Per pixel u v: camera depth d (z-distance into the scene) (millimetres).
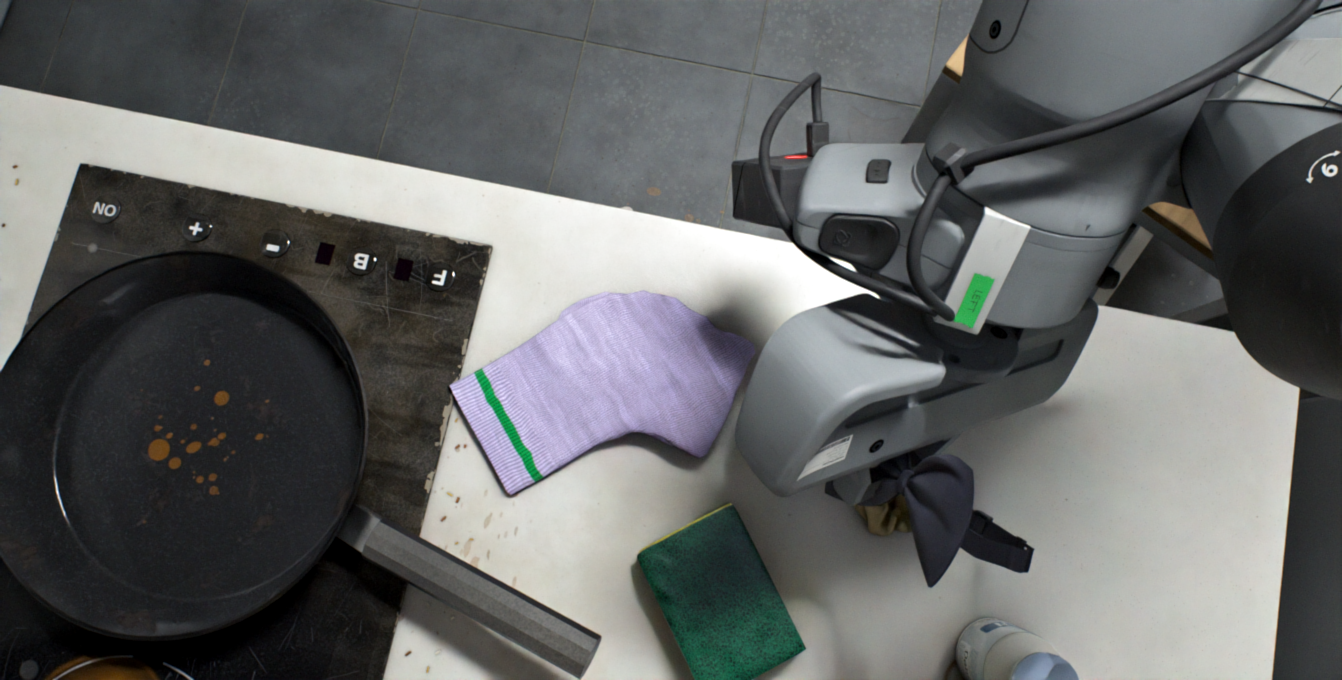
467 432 616
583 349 608
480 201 643
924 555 429
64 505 598
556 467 605
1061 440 615
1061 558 602
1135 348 626
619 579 600
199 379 612
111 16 1604
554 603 597
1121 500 609
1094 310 453
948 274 362
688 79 1585
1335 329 251
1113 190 333
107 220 634
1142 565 602
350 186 645
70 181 646
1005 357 412
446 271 628
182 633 546
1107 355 625
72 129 652
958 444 615
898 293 371
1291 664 666
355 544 562
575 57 1592
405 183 646
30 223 641
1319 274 249
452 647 593
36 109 655
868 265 375
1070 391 621
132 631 548
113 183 640
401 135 1567
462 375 623
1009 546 410
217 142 651
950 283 365
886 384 369
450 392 615
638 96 1580
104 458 603
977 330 362
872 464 431
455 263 630
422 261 631
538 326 628
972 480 416
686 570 568
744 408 404
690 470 612
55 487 599
